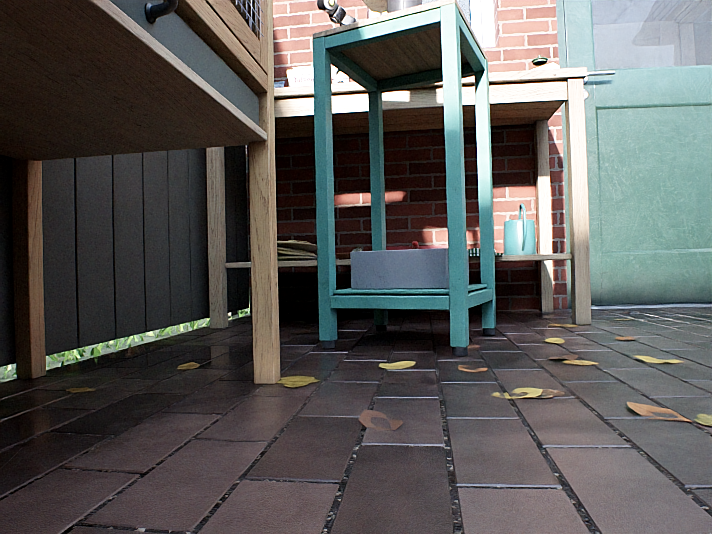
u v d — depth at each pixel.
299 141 2.308
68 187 1.136
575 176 1.610
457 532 0.376
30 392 0.847
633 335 1.345
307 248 1.980
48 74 0.555
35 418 0.691
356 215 2.271
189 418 0.688
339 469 0.502
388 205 2.251
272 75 0.919
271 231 0.893
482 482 0.461
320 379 0.921
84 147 0.889
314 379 0.915
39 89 0.599
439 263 1.204
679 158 2.146
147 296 1.466
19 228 0.961
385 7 1.423
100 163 1.256
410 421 0.655
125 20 0.457
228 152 2.122
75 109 0.681
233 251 2.156
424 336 1.455
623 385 0.804
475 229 2.198
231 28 0.715
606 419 0.637
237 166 2.225
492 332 1.426
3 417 0.695
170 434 0.620
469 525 0.384
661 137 2.156
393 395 0.792
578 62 2.194
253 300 0.894
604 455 0.513
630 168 2.175
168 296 1.590
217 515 0.409
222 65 0.712
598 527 0.371
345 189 2.278
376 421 0.659
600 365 0.968
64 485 0.467
